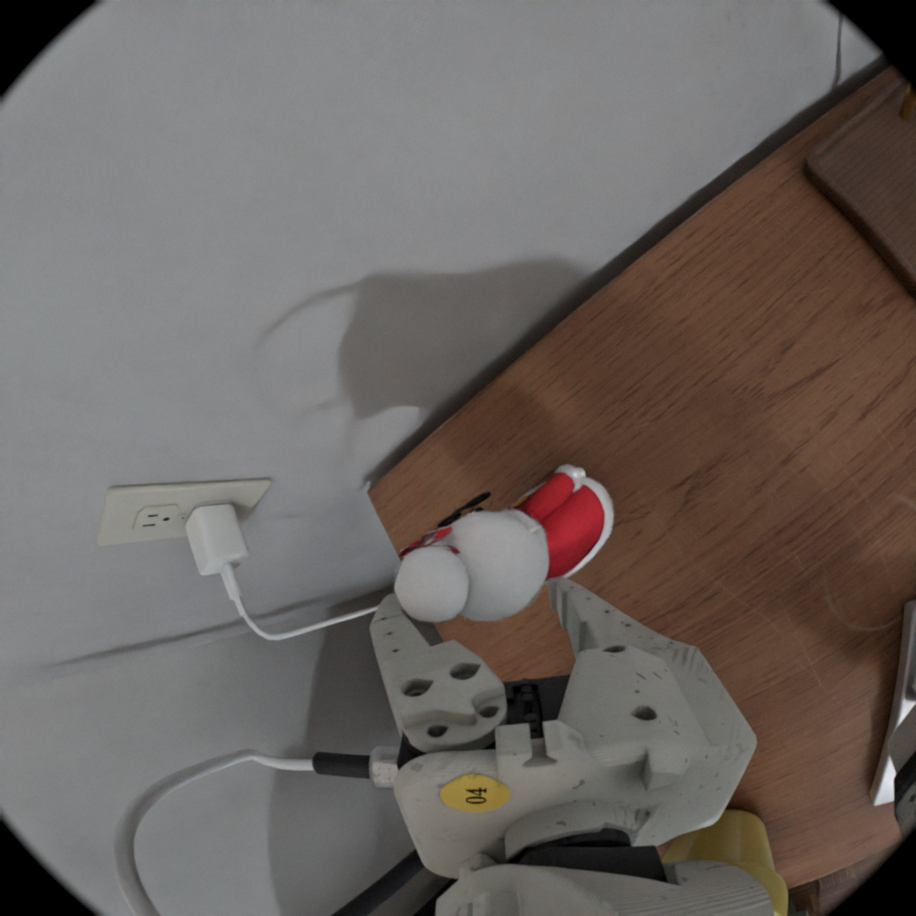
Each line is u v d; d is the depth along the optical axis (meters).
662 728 0.057
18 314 0.084
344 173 0.121
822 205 0.161
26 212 0.063
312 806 0.578
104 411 0.144
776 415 0.190
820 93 0.145
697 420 0.215
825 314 0.170
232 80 0.073
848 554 0.166
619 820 0.053
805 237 0.171
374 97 0.099
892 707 0.134
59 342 0.104
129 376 0.140
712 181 0.209
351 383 0.235
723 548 0.207
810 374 0.178
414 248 0.170
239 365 0.175
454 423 0.298
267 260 0.136
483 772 0.055
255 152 0.097
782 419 0.189
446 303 0.215
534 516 0.163
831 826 0.140
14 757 0.264
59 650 0.322
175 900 0.296
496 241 0.189
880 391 0.155
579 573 0.252
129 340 0.127
